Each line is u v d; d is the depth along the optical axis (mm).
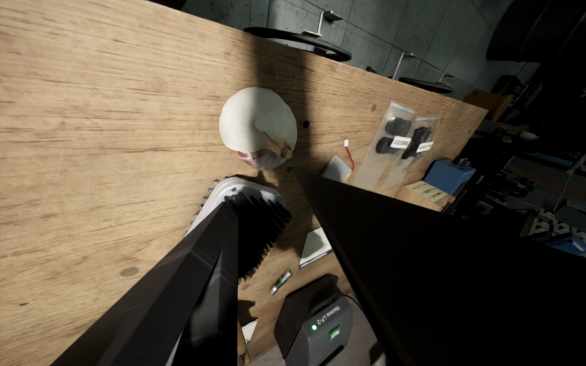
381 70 1382
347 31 1075
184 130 136
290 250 315
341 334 396
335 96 195
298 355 378
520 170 3735
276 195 174
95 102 105
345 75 188
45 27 84
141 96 114
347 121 225
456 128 445
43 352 167
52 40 87
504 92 2912
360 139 259
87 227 134
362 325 694
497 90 2822
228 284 56
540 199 2336
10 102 89
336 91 192
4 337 143
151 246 170
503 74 2791
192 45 114
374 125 259
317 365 370
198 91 128
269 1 806
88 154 114
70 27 88
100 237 143
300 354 371
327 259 433
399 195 451
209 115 140
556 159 6211
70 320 165
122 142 120
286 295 412
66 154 109
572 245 327
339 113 211
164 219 163
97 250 146
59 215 122
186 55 115
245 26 806
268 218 165
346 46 1121
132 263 169
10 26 80
